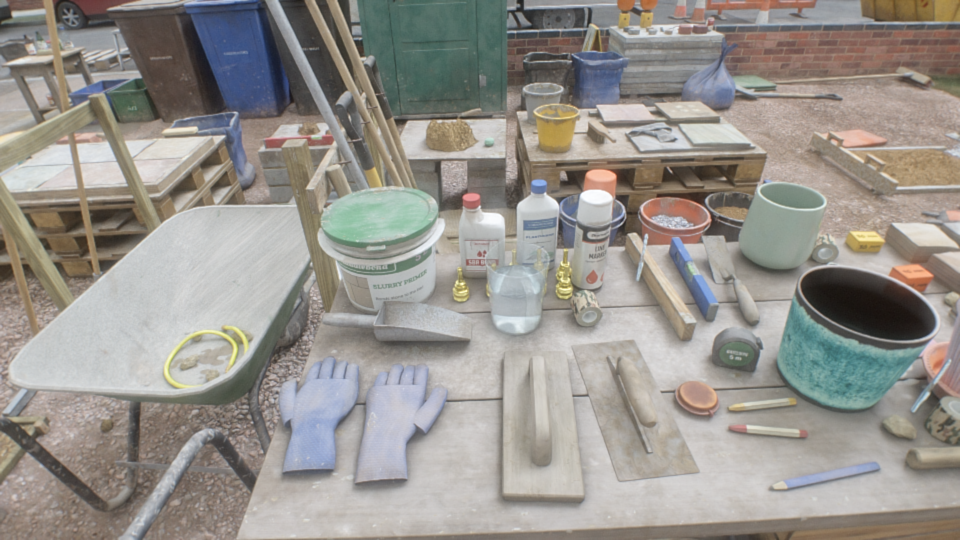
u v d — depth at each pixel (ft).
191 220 6.017
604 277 3.599
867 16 25.692
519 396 2.660
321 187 4.090
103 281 4.898
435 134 8.923
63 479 4.356
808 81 16.458
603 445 2.457
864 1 25.413
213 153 9.620
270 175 9.350
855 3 31.727
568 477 2.262
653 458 2.382
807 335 2.460
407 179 6.552
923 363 2.623
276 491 2.311
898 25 16.299
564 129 8.118
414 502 2.248
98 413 6.018
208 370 4.977
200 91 14.823
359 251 2.997
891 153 11.412
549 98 9.177
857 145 11.845
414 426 2.514
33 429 5.716
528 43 16.533
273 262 5.802
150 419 5.941
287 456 2.403
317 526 2.168
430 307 3.232
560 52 16.717
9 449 5.559
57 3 34.297
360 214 3.219
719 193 8.323
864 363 2.301
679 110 9.553
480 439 2.513
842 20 26.553
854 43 16.630
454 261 3.835
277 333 5.045
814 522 2.143
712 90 14.141
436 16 12.505
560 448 2.389
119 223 8.053
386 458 2.357
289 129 9.997
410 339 3.009
